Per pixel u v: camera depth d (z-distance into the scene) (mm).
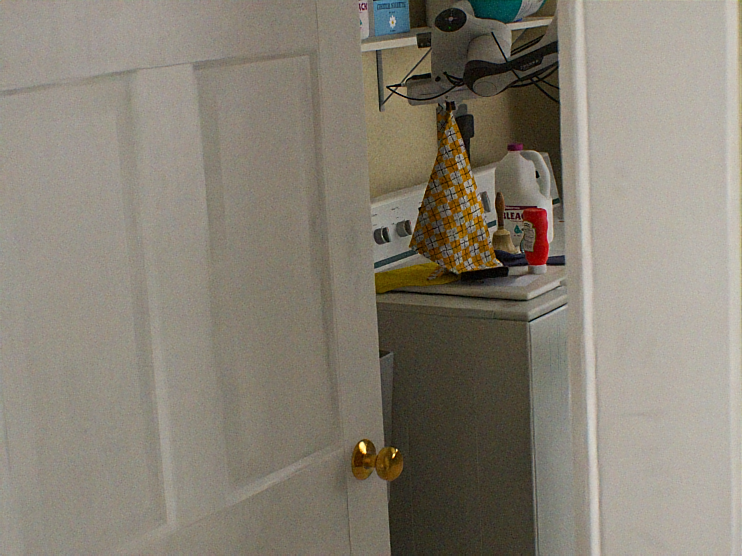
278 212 2273
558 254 4008
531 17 4845
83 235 1952
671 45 1058
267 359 2274
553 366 3607
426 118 4667
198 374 2145
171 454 2111
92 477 1993
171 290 2088
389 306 3670
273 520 2305
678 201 1077
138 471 2063
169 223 2076
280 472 2322
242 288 2216
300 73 2299
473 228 3778
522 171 4229
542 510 3602
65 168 1919
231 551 2229
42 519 1926
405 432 3713
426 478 3710
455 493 3674
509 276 3767
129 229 2023
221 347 2195
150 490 2087
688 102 1060
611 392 1134
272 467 2312
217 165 2157
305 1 2287
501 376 3544
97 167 1964
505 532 3620
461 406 3615
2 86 1824
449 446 3657
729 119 1050
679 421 1110
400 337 3670
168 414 2100
